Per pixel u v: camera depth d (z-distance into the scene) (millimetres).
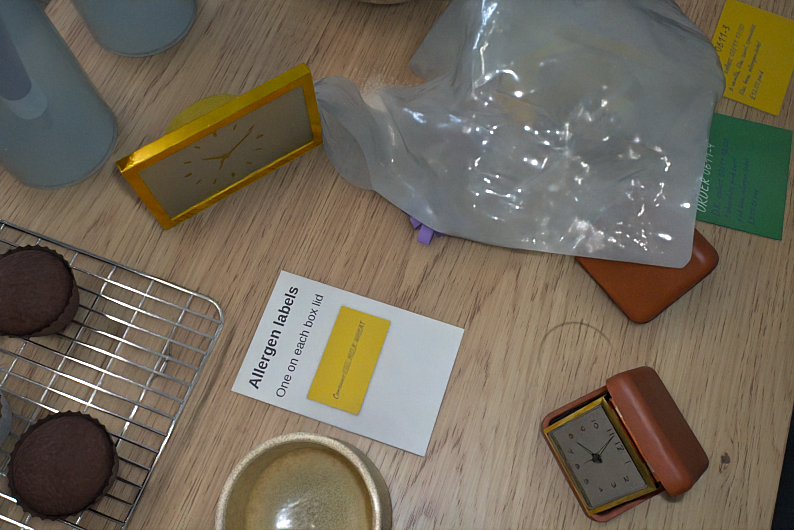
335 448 417
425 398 527
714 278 563
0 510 500
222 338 544
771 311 554
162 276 561
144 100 616
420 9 651
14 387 530
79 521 483
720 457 515
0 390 511
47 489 451
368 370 533
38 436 463
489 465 512
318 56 633
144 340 543
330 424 520
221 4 651
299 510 478
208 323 548
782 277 563
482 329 547
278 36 640
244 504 452
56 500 450
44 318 494
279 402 526
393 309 551
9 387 530
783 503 1036
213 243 570
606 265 521
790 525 994
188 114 511
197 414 524
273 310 550
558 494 506
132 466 511
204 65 629
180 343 524
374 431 519
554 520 500
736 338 546
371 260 566
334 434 519
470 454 515
